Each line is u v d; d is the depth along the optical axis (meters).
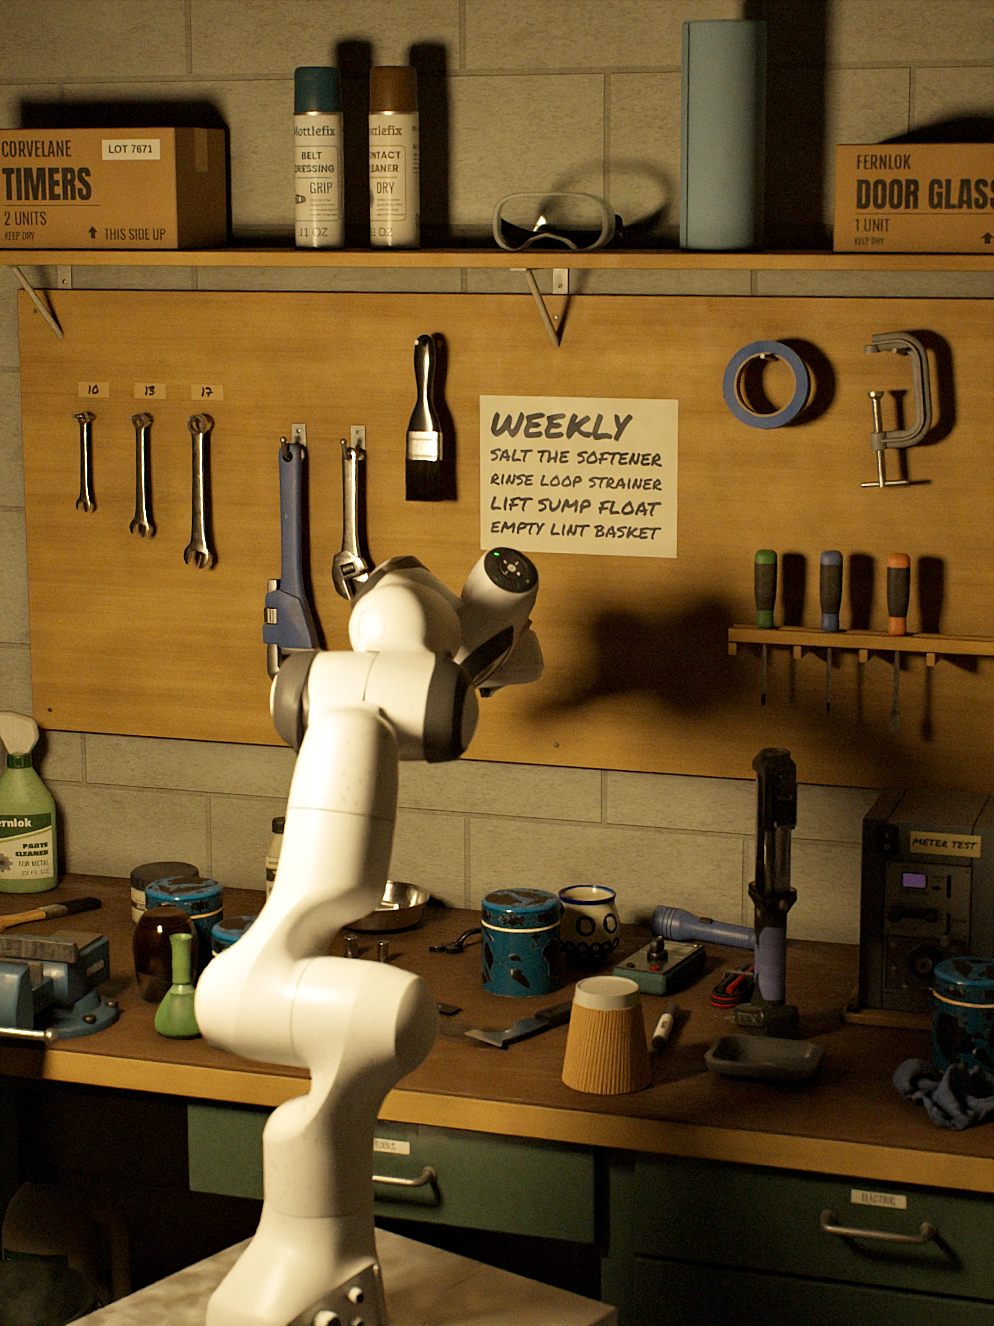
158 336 3.554
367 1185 2.504
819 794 3.382
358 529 3.507
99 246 3.367
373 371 3.460
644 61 3.286
